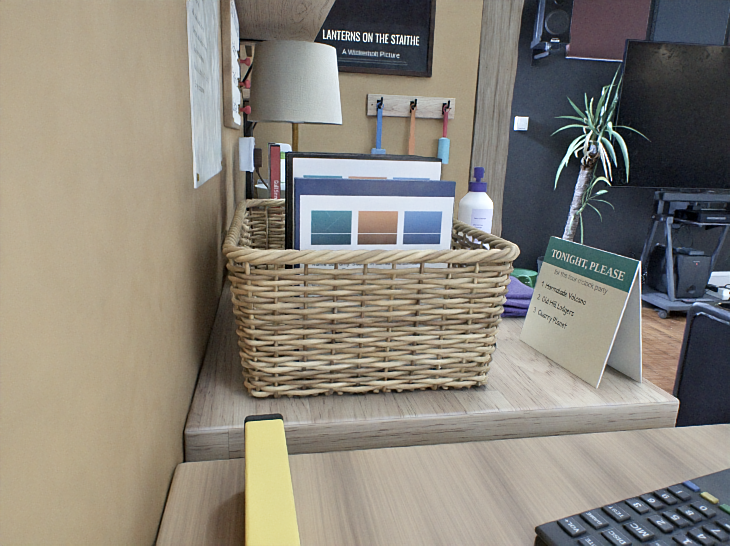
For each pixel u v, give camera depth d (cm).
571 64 357.3
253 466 26.3
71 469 16.7
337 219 42.9
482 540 28.8
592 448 38.0
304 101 116.8
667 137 336.1
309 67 116.2
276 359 41.8
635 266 45.8
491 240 48.2
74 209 17.2
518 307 66.7
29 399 13.8
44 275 14.8
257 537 21.6
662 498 29.5
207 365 49.6
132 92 25.0
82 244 18.0
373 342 43.1
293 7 99.2
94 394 19.1
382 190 43.1
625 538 26.3
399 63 228.2
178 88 38.7
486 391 46.3
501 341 58.3
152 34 29.7
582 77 360.9
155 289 29.9
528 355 54.7
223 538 28.3
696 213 338.2
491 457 36.5
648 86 326.5
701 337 190.1
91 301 18.8
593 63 359.9
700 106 333.9
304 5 97.4
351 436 41.1
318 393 44.2
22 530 13.3
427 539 28.7
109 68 21.3
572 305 52.2
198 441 38.9
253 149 134.9
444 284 42.1
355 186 42.6
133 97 25.2
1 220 12.4
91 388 18.7
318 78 117.6
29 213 13.9
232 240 42.5
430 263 41.3
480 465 35.5
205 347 54.5
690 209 366.7
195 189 47.8
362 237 43.7
